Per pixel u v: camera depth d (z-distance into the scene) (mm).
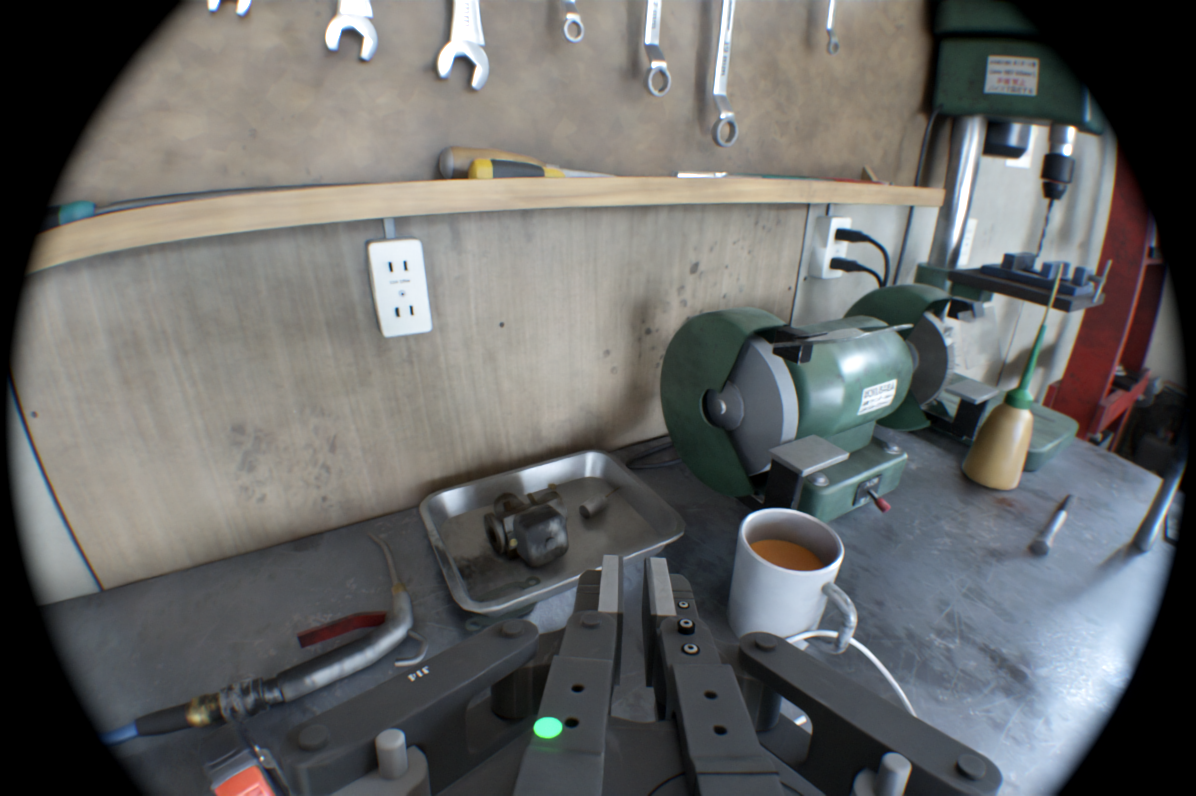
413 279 457
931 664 389
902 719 91
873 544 525
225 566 481
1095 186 1216
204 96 327
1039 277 621
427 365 525
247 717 334
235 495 478
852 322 558
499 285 528
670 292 639
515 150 459
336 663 368
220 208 275
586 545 520
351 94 377
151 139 320
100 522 419
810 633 388
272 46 336
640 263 600
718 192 442
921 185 767
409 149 416
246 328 428
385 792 80
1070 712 332
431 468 575
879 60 622
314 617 432
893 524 554
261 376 449
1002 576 474
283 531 517
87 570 423
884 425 664
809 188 492
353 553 508
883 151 694
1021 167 951
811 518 418
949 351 587
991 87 596
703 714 87
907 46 637
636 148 515
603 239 564
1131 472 639
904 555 508
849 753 91
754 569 381
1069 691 349
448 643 414
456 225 483
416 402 535
